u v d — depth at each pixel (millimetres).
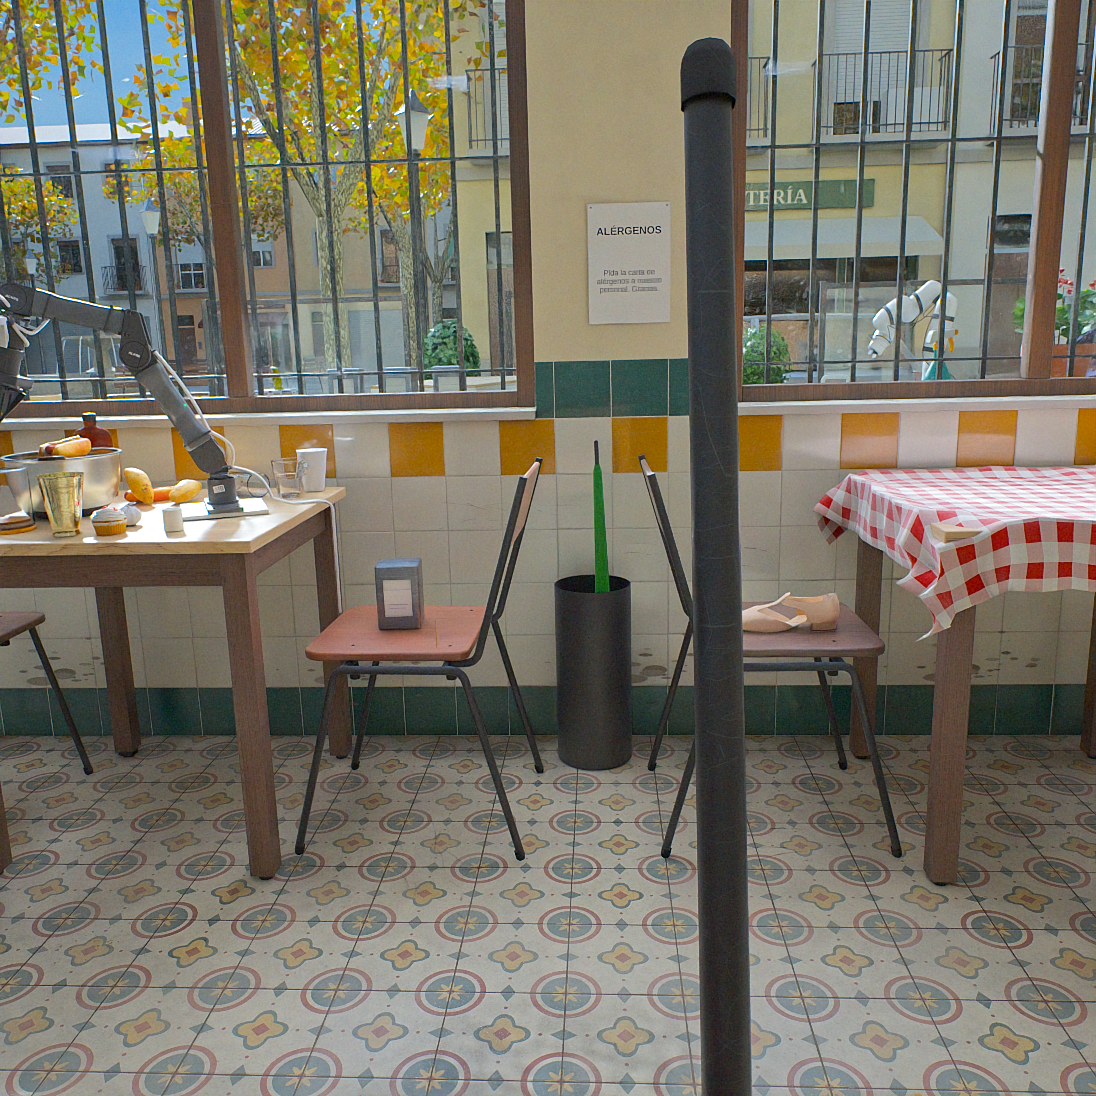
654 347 2480
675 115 2361
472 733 2727
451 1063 1482
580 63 2349
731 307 349
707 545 343
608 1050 1501
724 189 350
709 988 336
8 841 2069
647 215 2405
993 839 2098
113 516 1908
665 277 2433
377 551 2632
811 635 2070
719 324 346
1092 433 2459
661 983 1655
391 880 1997
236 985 1678
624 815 2247
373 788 2418
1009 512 1889
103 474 2122
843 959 1706
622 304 2453
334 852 2114
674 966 1699
